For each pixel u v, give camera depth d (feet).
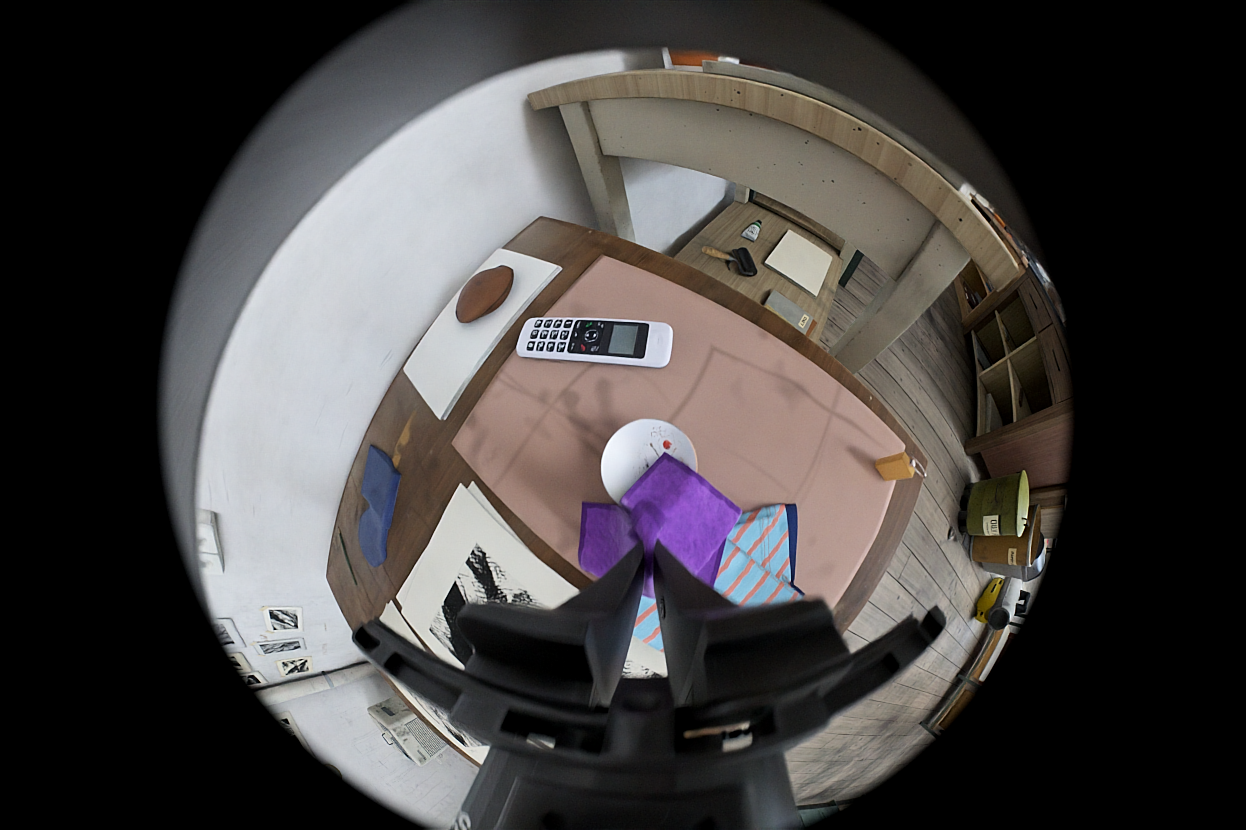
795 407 0.754
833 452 0.685
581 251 1.100
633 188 1.732
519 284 1.069
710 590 0.207
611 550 0.690
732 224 2.654
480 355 0.995
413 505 0.906
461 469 0.906
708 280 0.941
